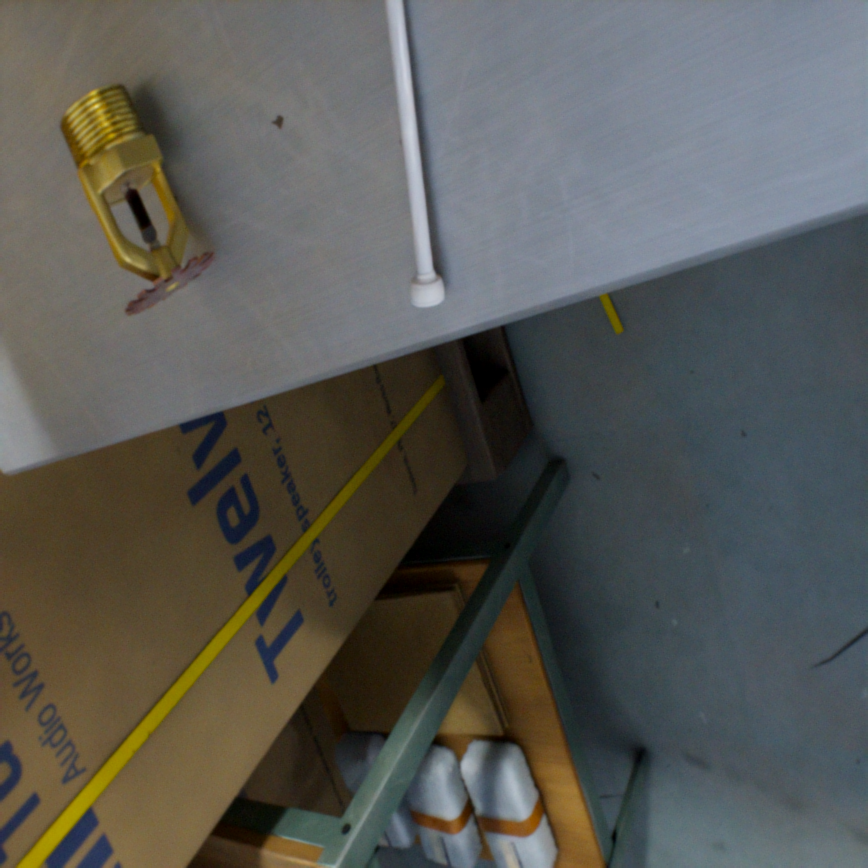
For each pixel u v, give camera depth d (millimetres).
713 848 1306
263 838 796
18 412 410
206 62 252
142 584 665
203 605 713
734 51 171
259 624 763
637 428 1086
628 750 1326
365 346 262
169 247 274
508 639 1072
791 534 1024
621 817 1250
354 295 256
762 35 167
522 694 1099
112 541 646
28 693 580
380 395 949
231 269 283
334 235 251
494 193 215
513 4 193
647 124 187
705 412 1024
